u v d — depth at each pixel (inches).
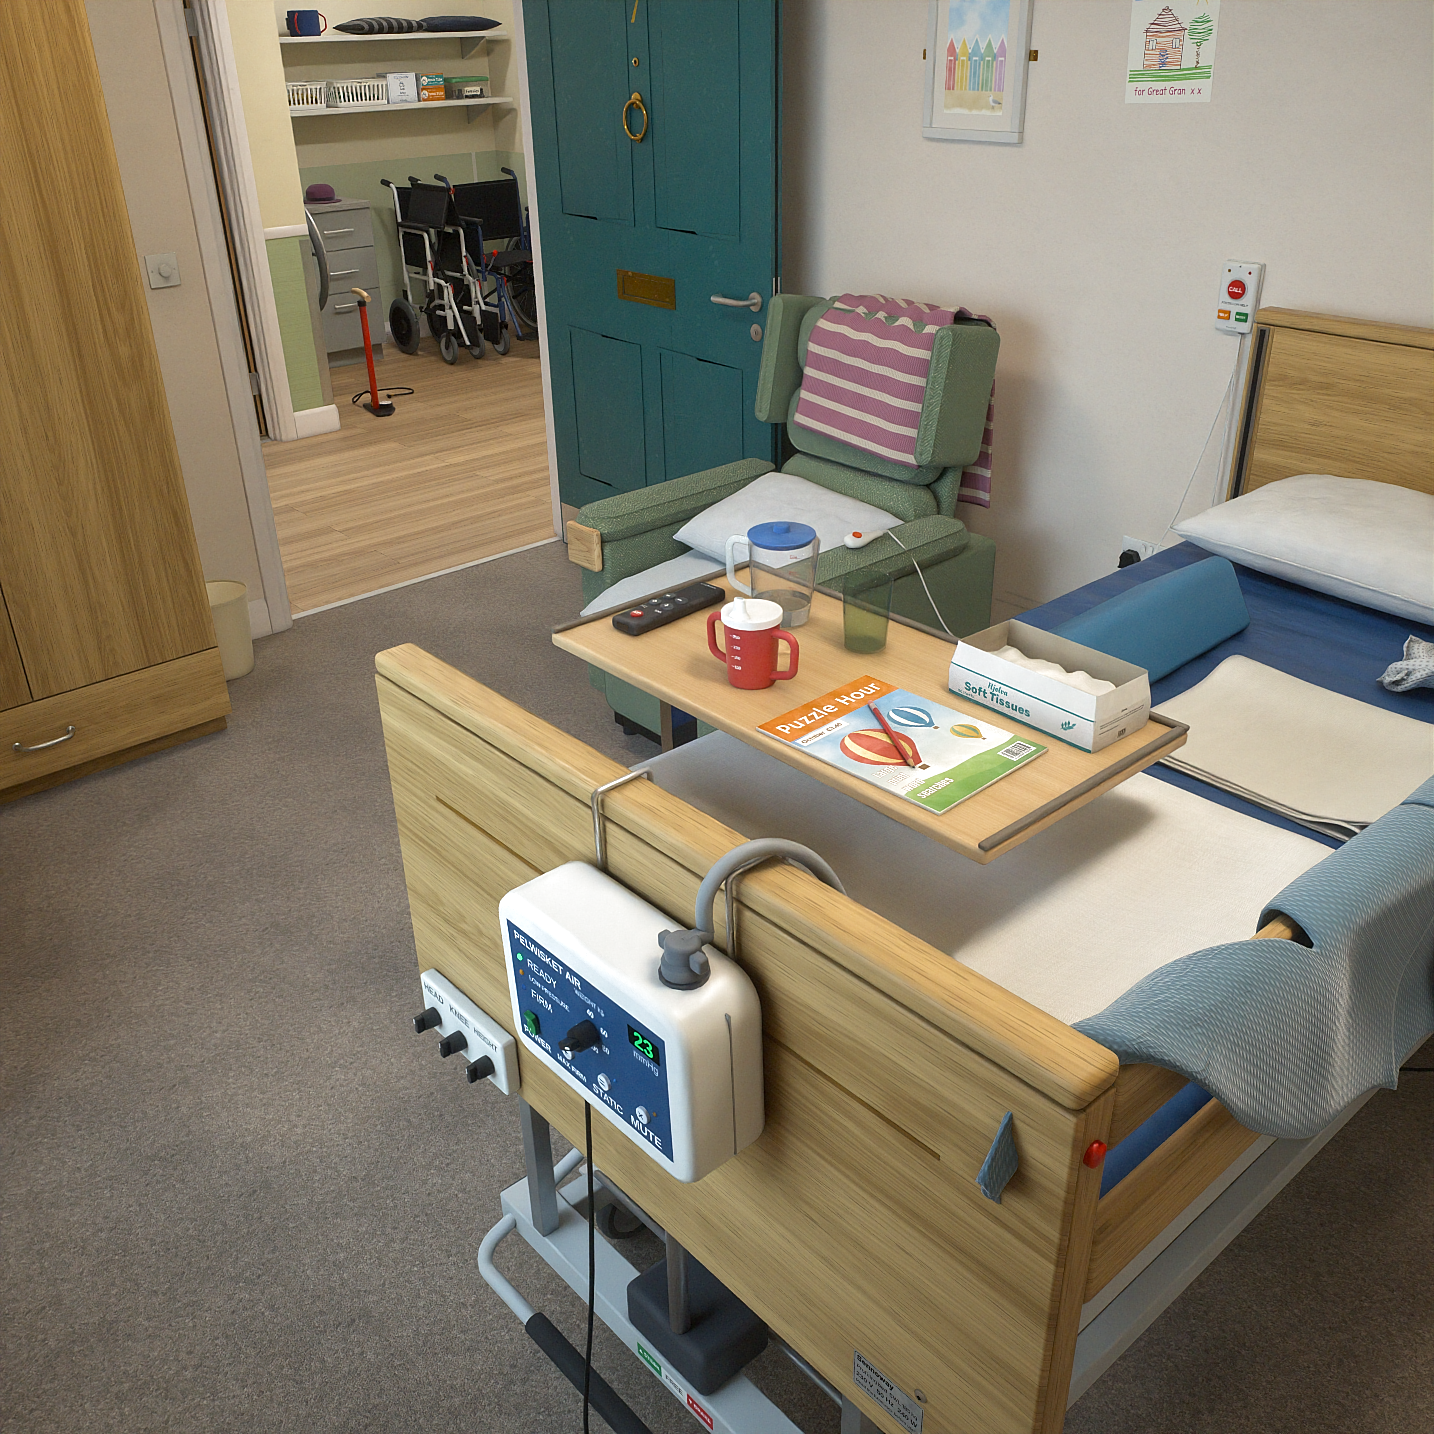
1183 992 43.12
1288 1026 45.40
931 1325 48.01
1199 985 43.50
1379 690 84.51
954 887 65.78
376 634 168.68
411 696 64.11
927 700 69.07
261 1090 97.43
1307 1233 84.40
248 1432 73.91
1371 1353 76.87
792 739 65.68
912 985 42.87
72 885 121.00
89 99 115.76
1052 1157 40.29
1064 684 64.32
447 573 186.49
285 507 212.96
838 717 67.61
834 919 45.84
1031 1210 41.81
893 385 128.35
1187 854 67.22
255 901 118.27
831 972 45.69
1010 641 71.93
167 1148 92.61
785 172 152.07
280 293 236.63
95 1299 81.79
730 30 139.82
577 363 178.66
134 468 128.72
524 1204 77.56
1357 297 109.96
